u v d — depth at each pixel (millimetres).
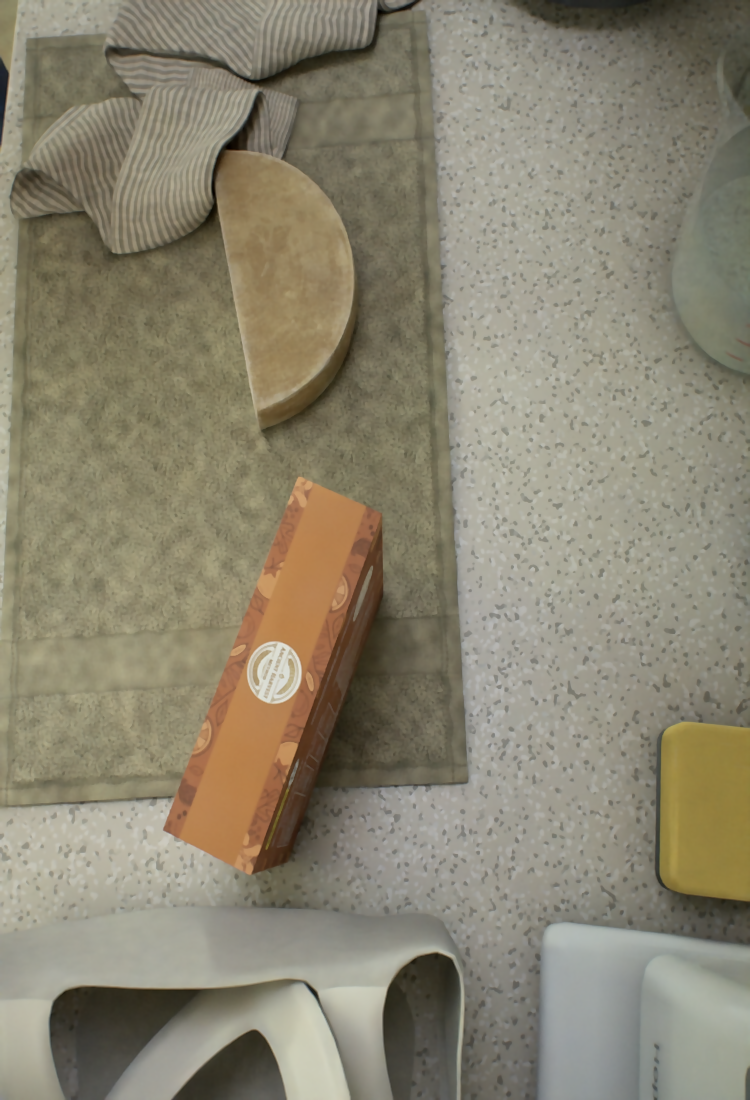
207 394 518
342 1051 326
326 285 499
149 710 482
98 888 468
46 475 511
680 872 431
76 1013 456
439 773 469
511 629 488
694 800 438
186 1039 383
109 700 484
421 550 494
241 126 519
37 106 562
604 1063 415
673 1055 357
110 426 516
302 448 509
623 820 465
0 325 537
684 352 517
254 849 341
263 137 533
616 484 503
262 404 486
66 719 482
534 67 560
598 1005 420
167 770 475
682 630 484
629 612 487
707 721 474
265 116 536
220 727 350
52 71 567
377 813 471
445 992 448
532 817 467
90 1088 448
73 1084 449
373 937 355
